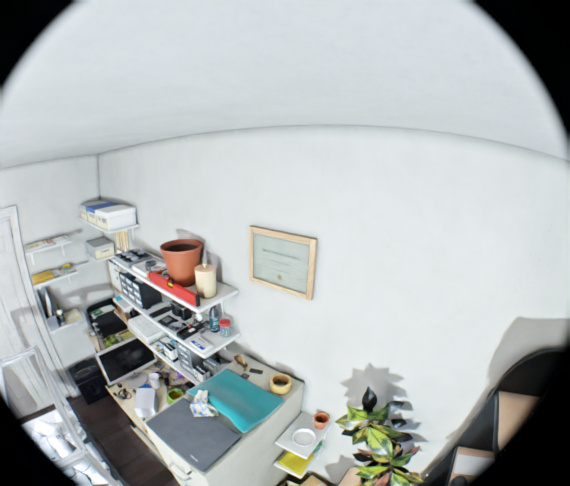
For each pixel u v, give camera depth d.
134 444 1.759
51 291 1.905
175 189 1.457
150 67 0.272
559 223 0.485
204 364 1.393
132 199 1.798
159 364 1.984
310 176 0.977
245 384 1.172
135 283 1.525
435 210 0.748
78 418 1.271
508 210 0.599
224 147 1.182
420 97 0.366
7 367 1.453
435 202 0.742
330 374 1.124
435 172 0.721
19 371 1.568
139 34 0.176
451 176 0.693
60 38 0.131
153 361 1.890
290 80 0.372
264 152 1.067
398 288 0.874
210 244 1.377
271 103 0.559
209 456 0.755
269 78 0.364
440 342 0.808
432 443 0.865
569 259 0.471
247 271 1.267
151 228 1.705
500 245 0.635
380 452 0.724
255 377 1.236
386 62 0.249
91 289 2.280
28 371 1.661
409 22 0.146
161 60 0.255
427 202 0.758
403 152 0.766
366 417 0.824
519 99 0.216
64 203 1.922
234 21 0.178
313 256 1.021
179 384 1.778
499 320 0.662
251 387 1.155
